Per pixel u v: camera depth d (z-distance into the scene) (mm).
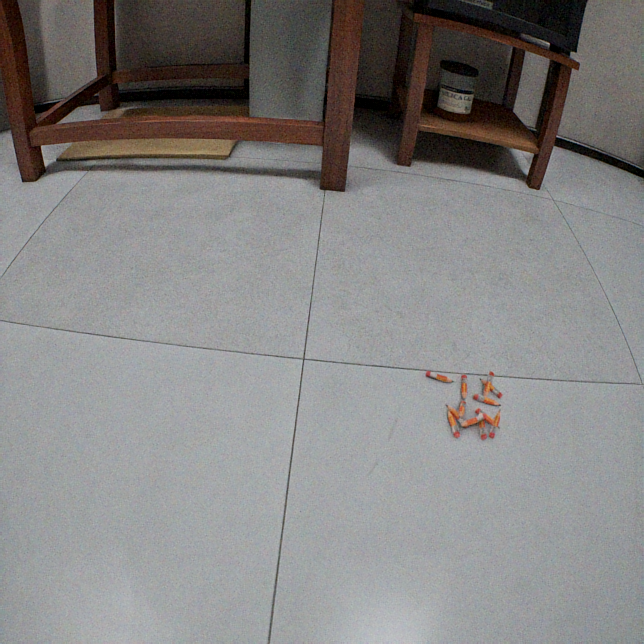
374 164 1078
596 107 1239
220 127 887
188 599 394
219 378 603
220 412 566
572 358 666
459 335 687
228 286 732
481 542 456
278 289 734
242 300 711
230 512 473
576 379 635
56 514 437
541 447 548
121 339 638
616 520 458
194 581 410
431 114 1079
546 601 391
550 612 379
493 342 681
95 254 773
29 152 912
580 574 410
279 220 874
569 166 1253
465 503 493
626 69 1086
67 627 340
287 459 526
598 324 729
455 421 576
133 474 492
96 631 345
